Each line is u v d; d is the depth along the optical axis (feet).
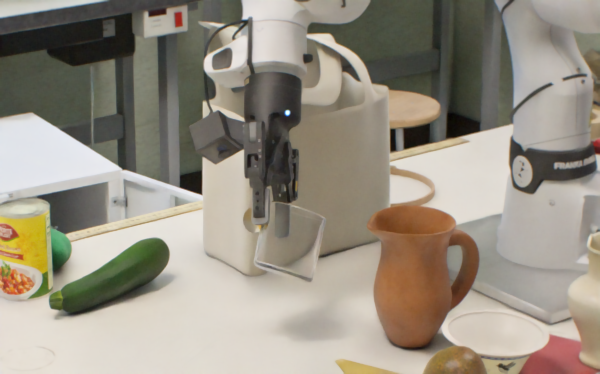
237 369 5.980
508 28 6.698
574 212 6.708
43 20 12.348
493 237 7.155
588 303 5.810
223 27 6.247
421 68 16.967
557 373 5.900
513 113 6.769
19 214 6.586
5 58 14.743
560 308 6.361
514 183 6.815
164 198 10.439
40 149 11.212
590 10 6.275
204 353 6.122
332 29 17.084
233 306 6.565
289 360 6.051
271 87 6.148
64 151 11.156
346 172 6.988
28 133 11.603
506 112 17.681
